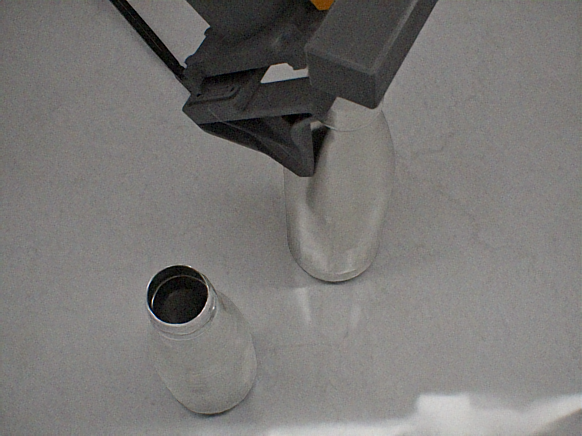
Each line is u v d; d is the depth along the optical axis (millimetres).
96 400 645
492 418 641
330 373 653
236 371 559
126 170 711
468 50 752
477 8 767
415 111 731
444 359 656
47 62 747
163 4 768
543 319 668
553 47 753
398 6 349
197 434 637
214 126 484
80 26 760
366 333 663
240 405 644
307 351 658
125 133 723
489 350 659
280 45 408
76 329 664
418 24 366
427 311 670
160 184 707
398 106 732
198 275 490
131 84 739
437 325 666
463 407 644
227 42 442
